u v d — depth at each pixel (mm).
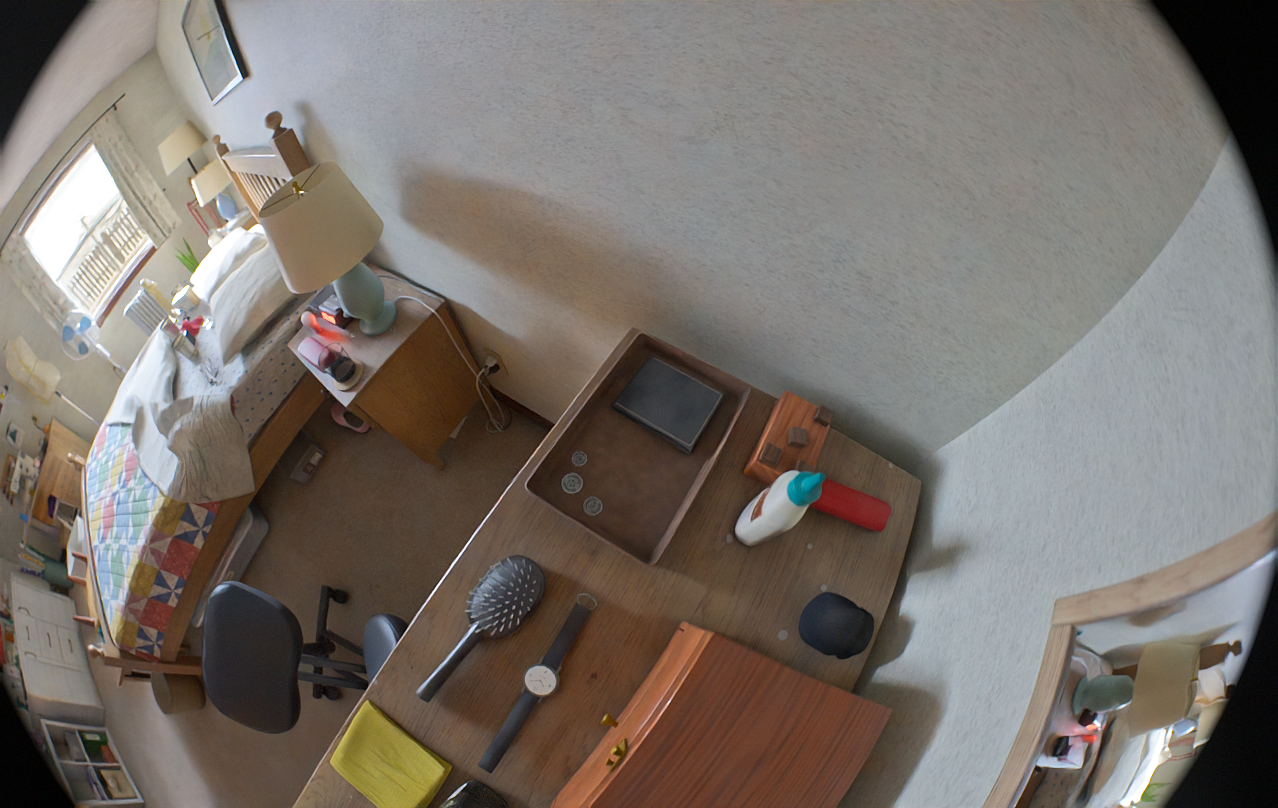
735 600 381
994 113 141
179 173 1344
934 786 135
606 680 343
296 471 1287
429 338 1023
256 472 1051
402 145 559
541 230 591
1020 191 171
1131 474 107
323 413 1530
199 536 823
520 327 927
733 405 488
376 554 1245
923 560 372
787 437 422
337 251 636
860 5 141
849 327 419
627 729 256
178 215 1550
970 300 284
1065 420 209
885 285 345
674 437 453
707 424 462
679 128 335
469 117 443
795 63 217
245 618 572
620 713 325
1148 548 69
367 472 1400
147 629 543
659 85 300
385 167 644
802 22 181
